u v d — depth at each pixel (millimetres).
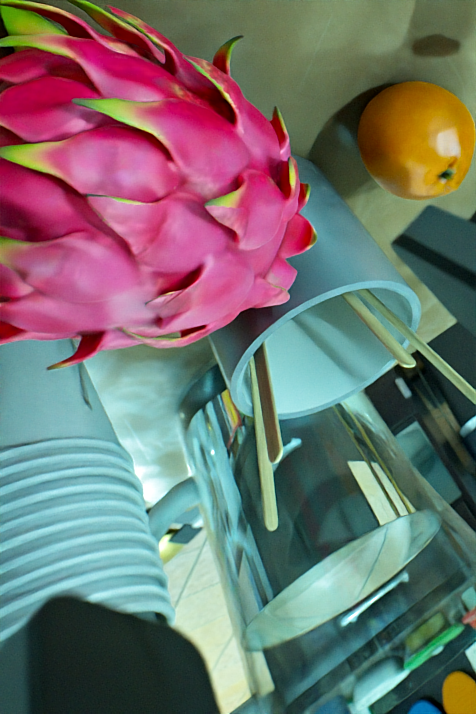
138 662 63
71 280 140
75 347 264
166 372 334
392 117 265
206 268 157
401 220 363
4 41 137
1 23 188
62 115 140
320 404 267
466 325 83
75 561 183
